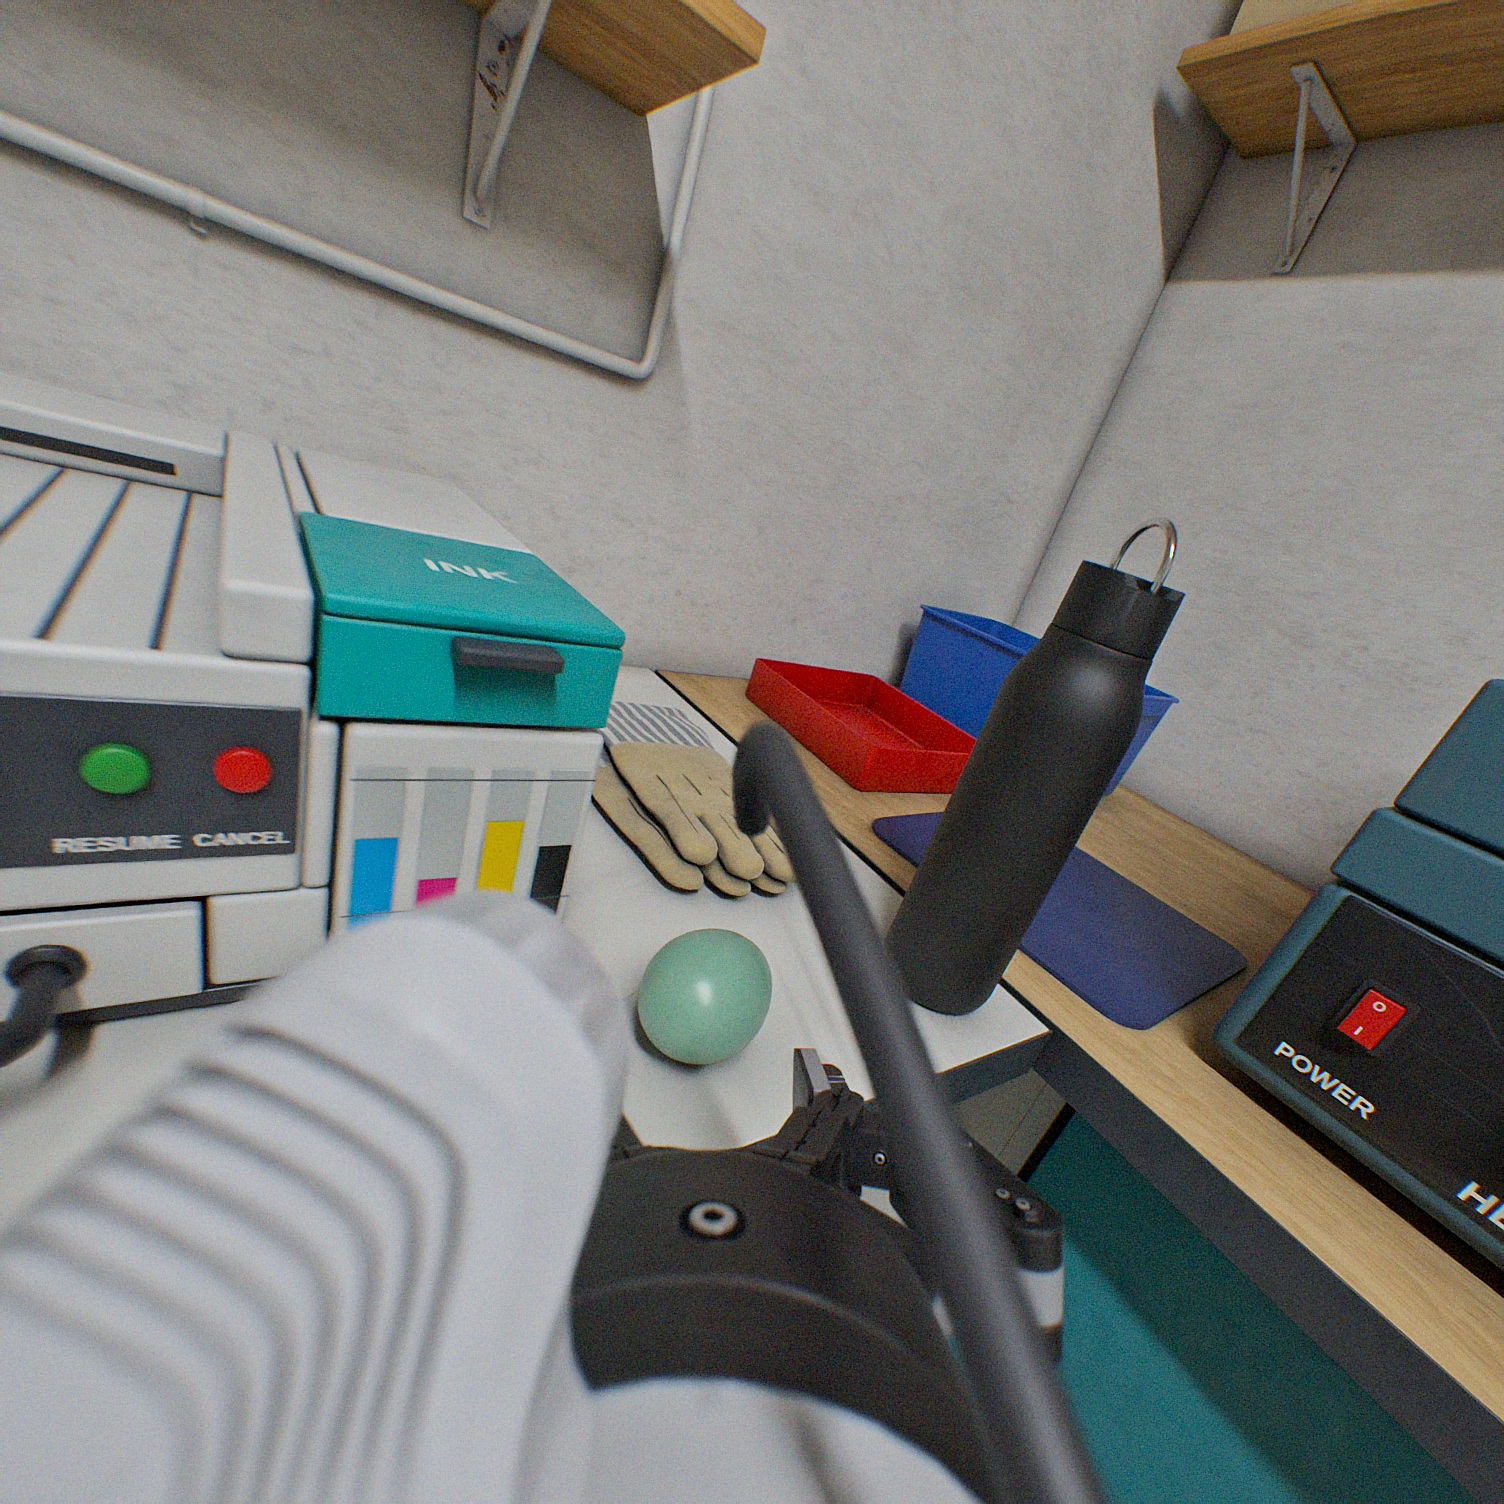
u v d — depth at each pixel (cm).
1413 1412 31.1
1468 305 75.4
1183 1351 43.0
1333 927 39.2
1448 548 76.3
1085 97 79.6
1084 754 34.6
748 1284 7.4
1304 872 86.3
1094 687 33.8
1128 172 87.4
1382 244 81.0
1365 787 81.7
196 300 51.4
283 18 47.4
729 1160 10.0
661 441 73.9
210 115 47.7
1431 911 36.2
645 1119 29.7
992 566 109.8
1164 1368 43.9
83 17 43.4
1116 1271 46.2
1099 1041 44.3
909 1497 5.6
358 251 54.6
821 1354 6.7
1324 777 84.7
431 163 54.3
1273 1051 41.5
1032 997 46.5
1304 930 40.5
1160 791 99.9
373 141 52.2
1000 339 89.7
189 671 22.1
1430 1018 36.1
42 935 23.3
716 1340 6.6
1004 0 70.2
